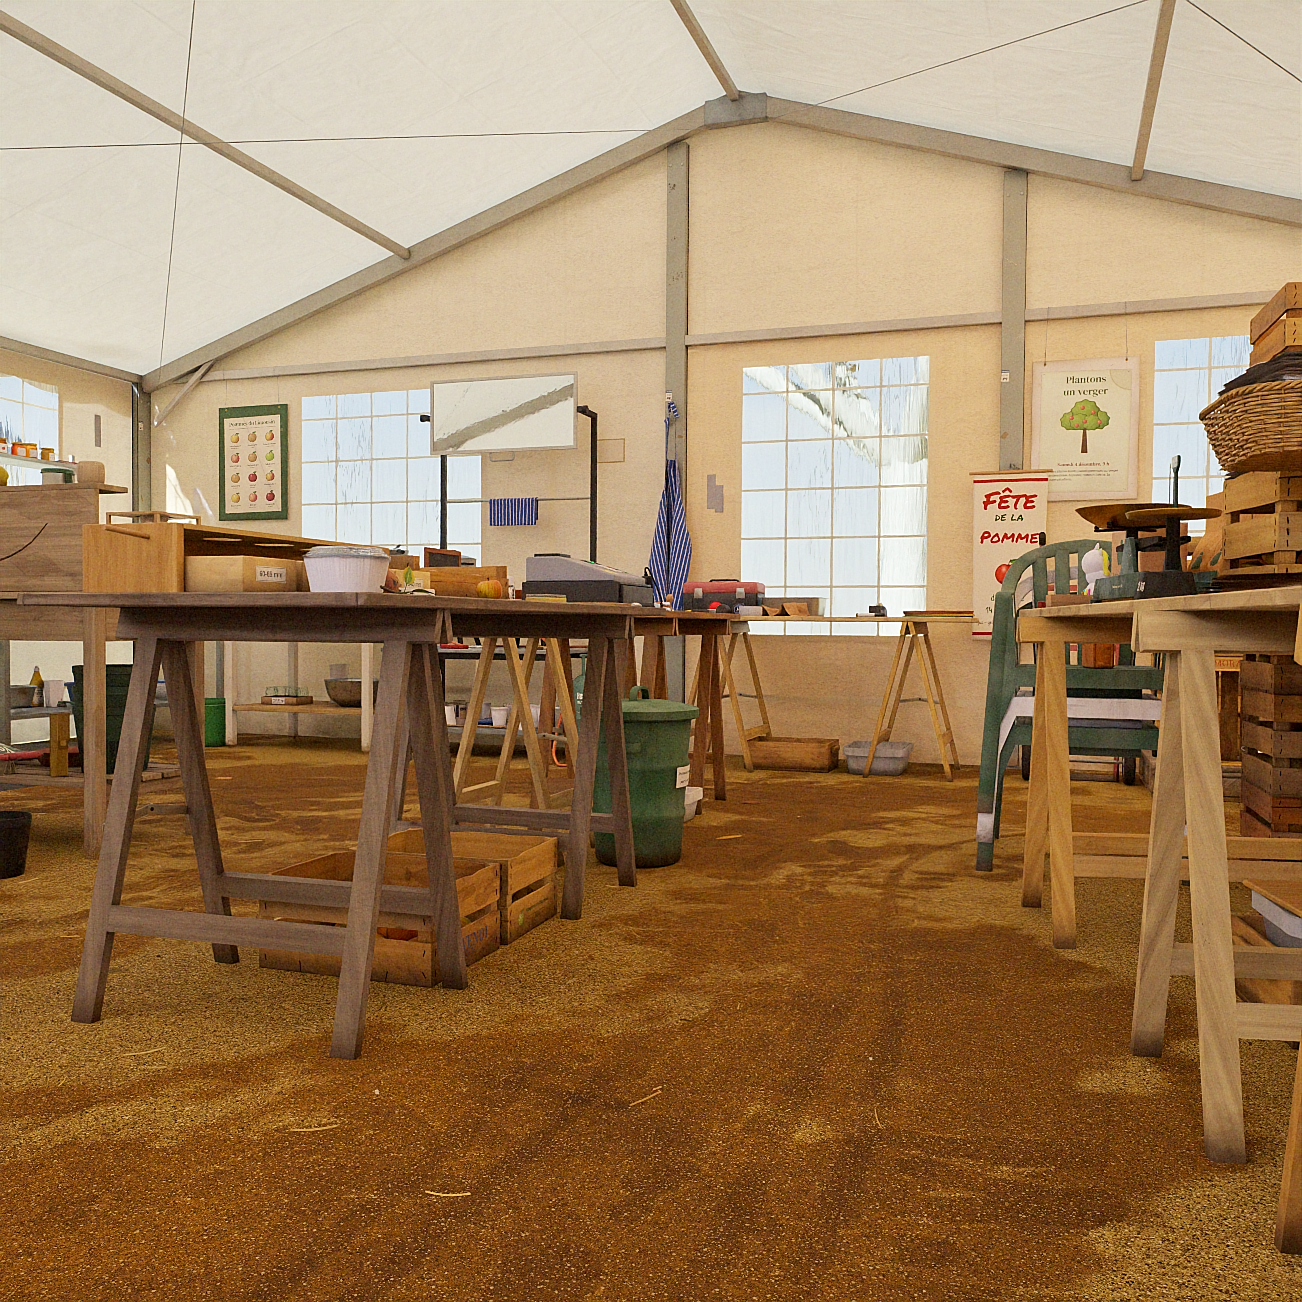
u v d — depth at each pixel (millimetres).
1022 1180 1519
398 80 5386
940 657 6131
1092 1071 1894
